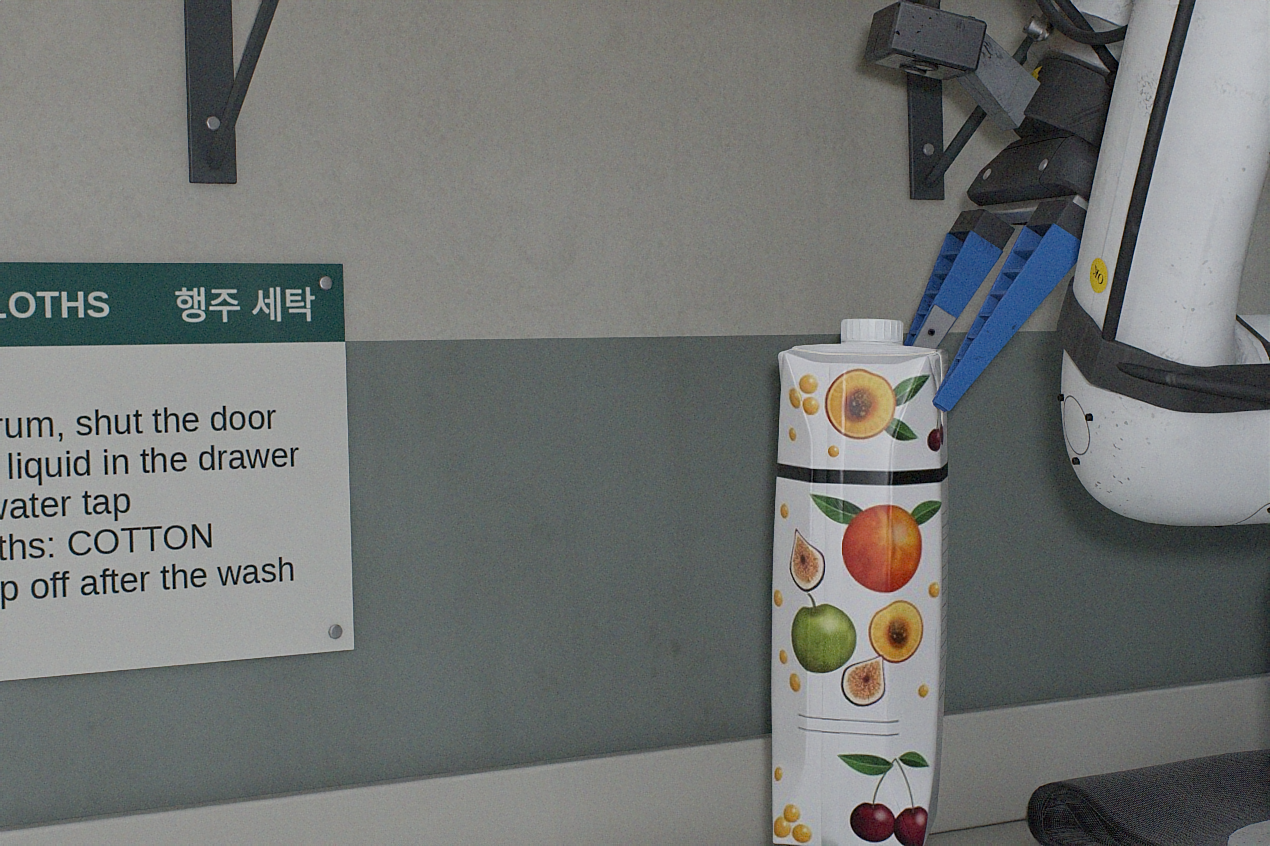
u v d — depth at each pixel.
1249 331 0.785
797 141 1.237
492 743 1.143
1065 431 0.801
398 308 1.116
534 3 1.154
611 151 1.177
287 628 1.083
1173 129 0.715
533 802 1.137
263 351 1.077
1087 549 1.343
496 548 1.144
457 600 1.133
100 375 1.037
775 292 1.230
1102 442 0.775
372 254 1.109
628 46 1.182
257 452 1.075
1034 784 1.302
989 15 1.304
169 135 1.057
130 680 1.048
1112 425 0.767
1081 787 1.200
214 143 1.049
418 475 1.122
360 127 1.106
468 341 1.136
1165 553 1.375
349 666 1.103
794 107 1.236
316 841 1.078
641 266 1.187
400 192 1.117
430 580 1.125
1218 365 0.746
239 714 1.075
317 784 1.095
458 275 1.133
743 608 1.220
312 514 1.089
